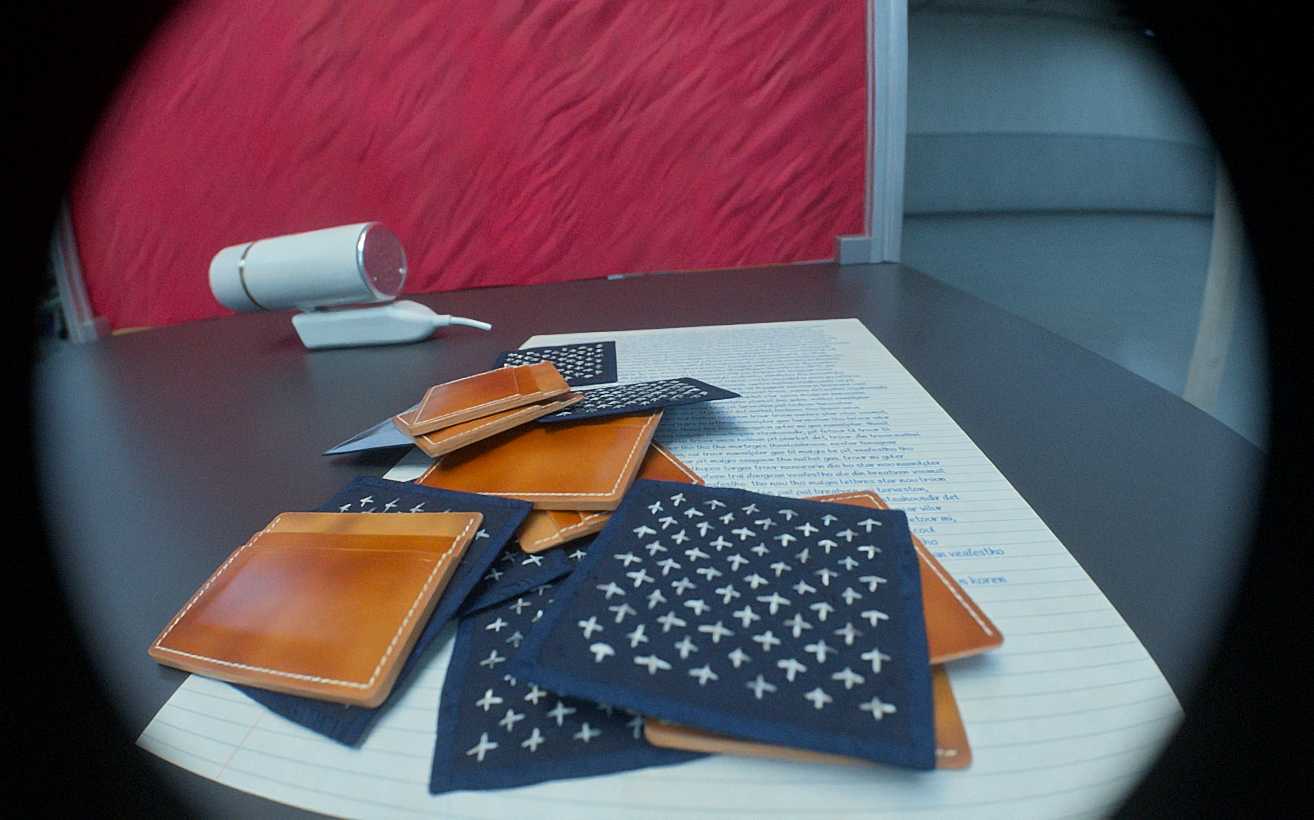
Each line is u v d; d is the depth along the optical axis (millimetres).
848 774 118
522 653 137
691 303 580
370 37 671
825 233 752
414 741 134
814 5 636
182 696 146
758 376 360
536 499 210
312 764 127
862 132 700
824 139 702
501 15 650
